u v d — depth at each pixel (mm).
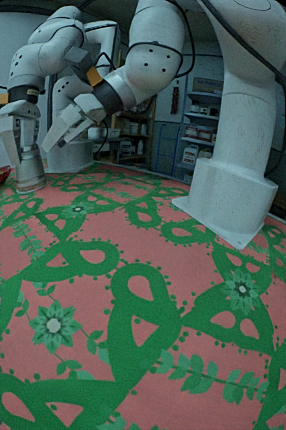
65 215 170
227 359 51
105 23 115
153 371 51
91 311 79
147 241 143
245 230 151
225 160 146
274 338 52
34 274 94
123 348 62
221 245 145
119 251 128
